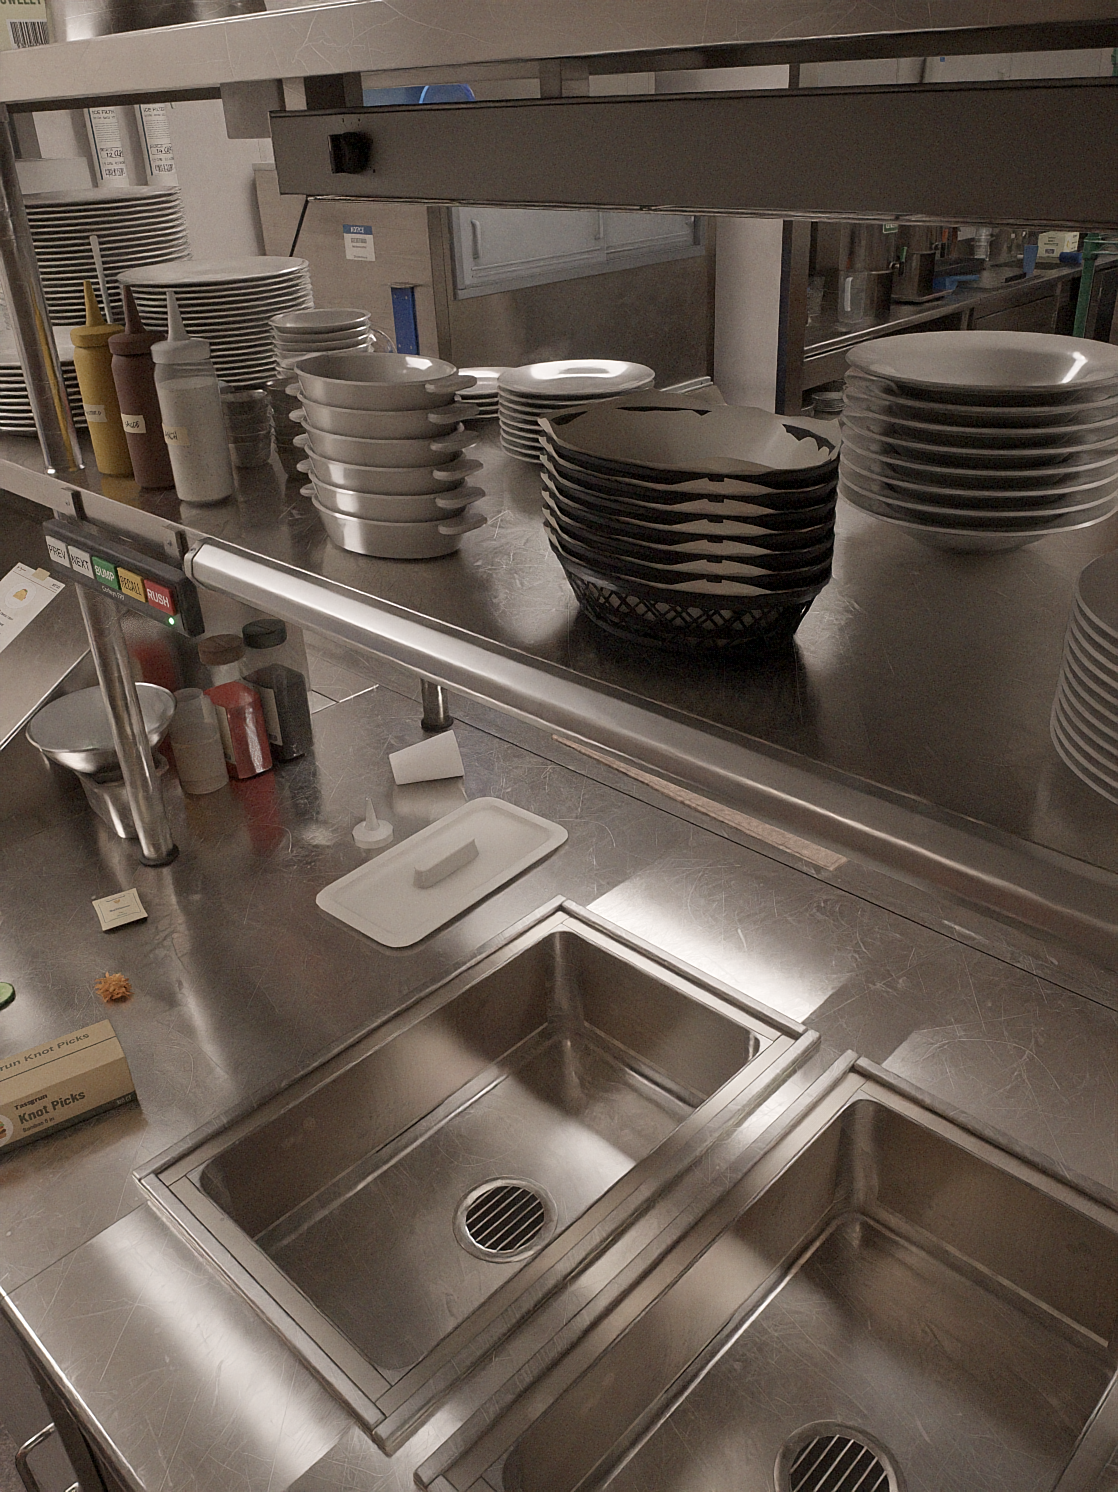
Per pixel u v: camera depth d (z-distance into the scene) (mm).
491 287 3230
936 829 634
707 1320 1072
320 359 1058
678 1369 1059
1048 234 6498
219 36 829
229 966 1395
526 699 820
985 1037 1241
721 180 765
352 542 1040
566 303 3467
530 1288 987
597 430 906
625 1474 1017
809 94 704
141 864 1592
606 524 804
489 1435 886
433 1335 1141
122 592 1234
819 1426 1046
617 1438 1009
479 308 3238
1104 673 600
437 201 1016
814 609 896
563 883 1515
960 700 756
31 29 1382
